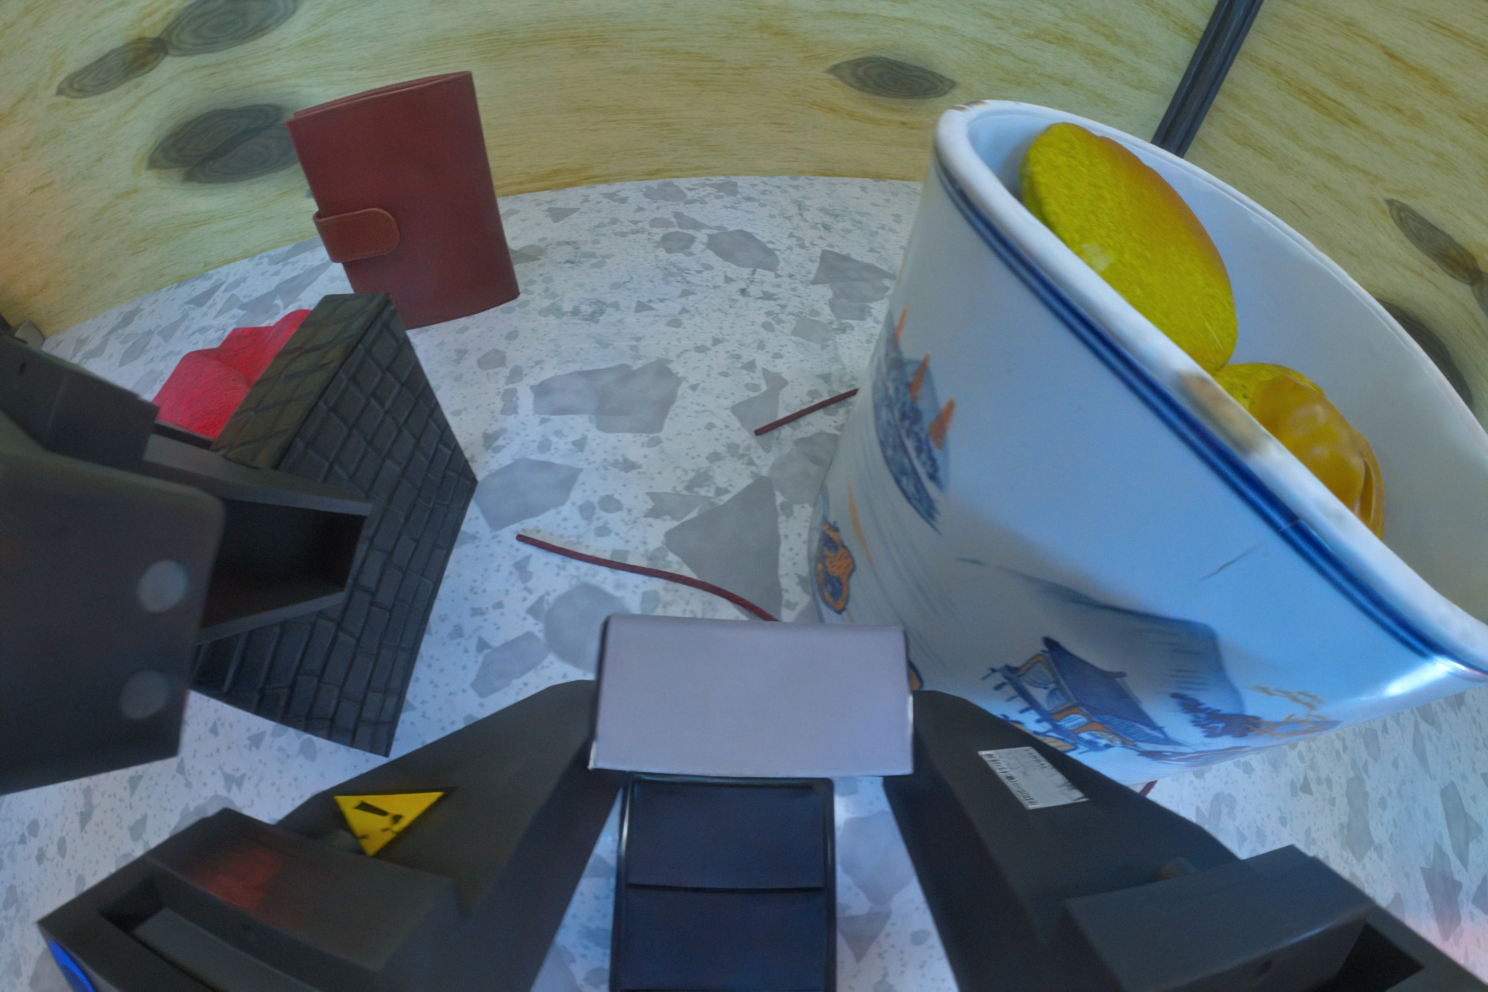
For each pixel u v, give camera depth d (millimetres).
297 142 161
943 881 67
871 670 92
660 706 86
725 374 252
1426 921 100
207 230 277
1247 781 152
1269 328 132
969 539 95
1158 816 55
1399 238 212
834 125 364
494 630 175
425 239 223
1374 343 97
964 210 74
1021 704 103
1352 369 106
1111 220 109
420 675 163
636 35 278
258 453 95
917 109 360
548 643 174
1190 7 270
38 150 161
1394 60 161
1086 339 58
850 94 343
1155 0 269
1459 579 60
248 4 174
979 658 106
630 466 218
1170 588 61
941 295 87
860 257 327
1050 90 351
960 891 61
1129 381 54
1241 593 52
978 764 76
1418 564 75
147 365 241
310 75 228
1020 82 344
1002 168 128
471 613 177
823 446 231
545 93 297
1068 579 76
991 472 84
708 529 204
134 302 283
